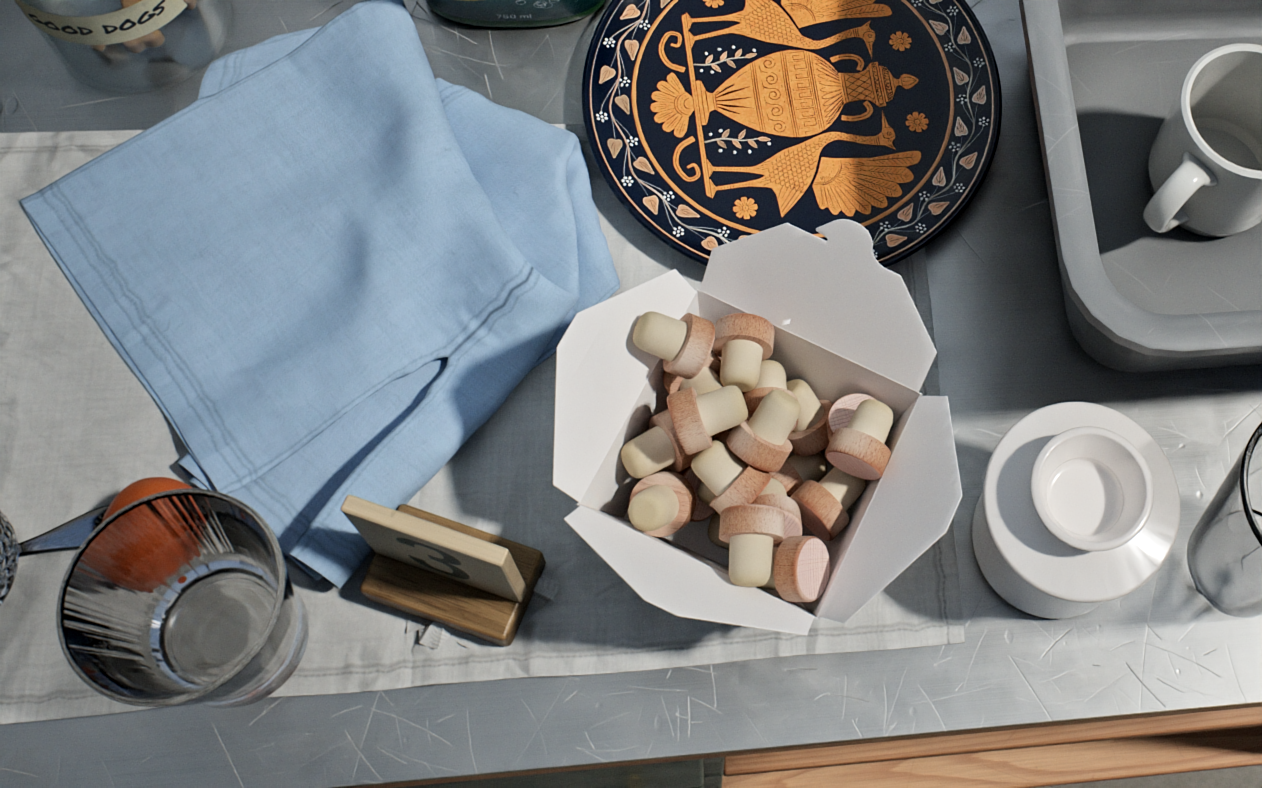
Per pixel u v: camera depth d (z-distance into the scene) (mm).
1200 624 835
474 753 758
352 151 871
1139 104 964
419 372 825
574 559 803
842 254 772
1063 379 883
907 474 767
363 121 876
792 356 817
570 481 746
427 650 772
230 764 741
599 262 859
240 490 785
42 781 727
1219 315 762
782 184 894
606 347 759
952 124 928
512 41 925
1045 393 878
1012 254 912
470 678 771
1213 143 951
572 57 926
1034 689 808
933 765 1512
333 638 770
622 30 922
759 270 789
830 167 904
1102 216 927
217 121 872
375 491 773
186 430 793
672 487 774
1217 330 757
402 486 780
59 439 792
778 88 922
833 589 749
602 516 749
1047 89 801
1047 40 813
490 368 822
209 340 819
